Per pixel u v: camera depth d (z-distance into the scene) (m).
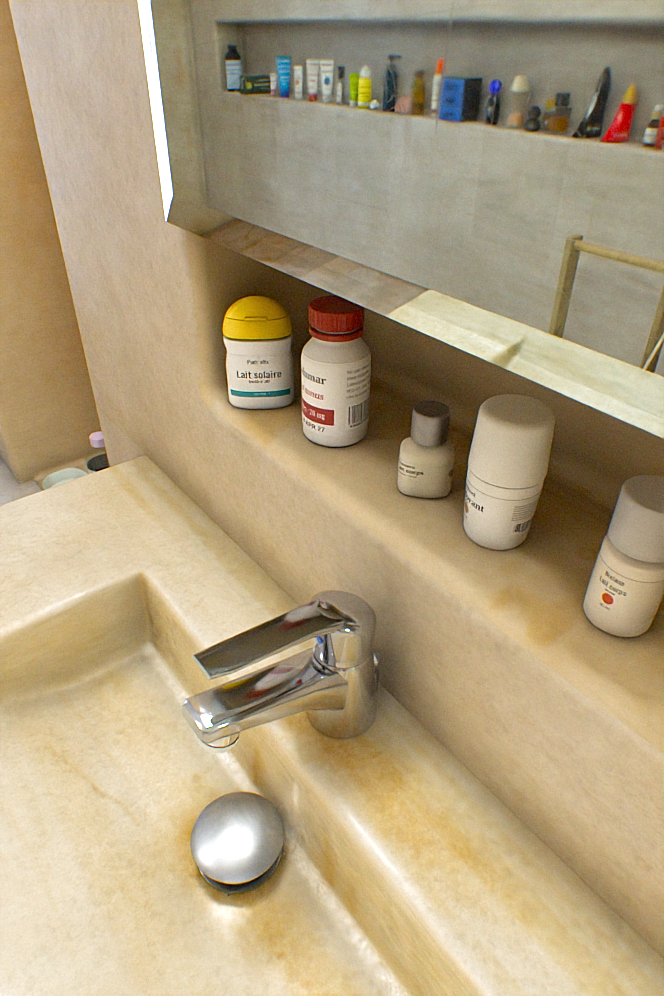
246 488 0.523
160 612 0.543
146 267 0.525
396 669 0.434
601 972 0.318
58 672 0.542
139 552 0.572
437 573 0.368
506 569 0.364
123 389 0.683
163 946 0.387
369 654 0.400
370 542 0.404
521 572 0.362
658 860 0.301
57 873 0.409
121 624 0.563
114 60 0.445
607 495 0.415
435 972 0.343
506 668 0.341
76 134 0.543
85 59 0.480
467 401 0.491
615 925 0.335
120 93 0.455
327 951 0.393
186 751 0.502
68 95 0.528
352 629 0.372
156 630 0.570
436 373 0.507
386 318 0.530
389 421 0.498
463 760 0.408
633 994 0.311
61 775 0.472
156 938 0.390
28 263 1.178
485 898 0.346
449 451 0.402
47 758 0.482
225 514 0.579
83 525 0.602
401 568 0.386
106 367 0.702
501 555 0.374
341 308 0.421
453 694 0.390
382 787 0.397
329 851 0.409
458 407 0.499
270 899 0.417
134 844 0.440
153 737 0.512
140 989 0.363
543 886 0.351
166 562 0.562
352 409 0.449
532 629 0.330
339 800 0.390
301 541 0.478
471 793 0.394
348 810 0.385
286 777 0.429
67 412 1.356
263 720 0.365
